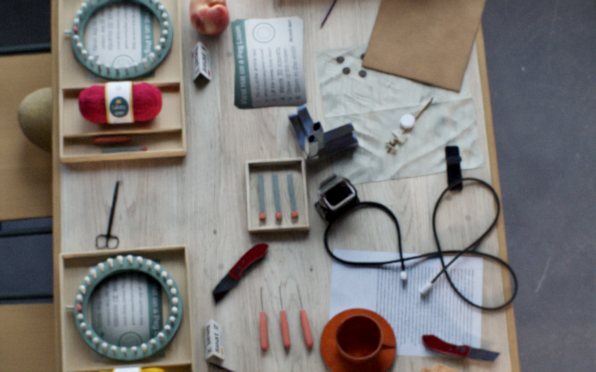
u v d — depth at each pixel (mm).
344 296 3306
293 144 3422
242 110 3449
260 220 3359
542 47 4331
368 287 3312
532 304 4082
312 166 3405
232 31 3512
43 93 3662
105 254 3323
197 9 3449
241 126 3437
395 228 3357
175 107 3448
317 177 3396
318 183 3392
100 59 3486
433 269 3325
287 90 3464
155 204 3376
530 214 4166
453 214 3367
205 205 3375
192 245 3344
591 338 4050
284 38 3506
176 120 3437
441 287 3312
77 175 3398
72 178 3396
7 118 3777
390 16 3522
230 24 3520
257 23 3519
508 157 4221
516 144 4234
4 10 4372
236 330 3281
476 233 3353
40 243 4140
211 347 3227
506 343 3271
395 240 3348
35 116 3639
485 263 3330
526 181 4198
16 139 3759
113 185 3391
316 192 3385
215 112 3448
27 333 3596
